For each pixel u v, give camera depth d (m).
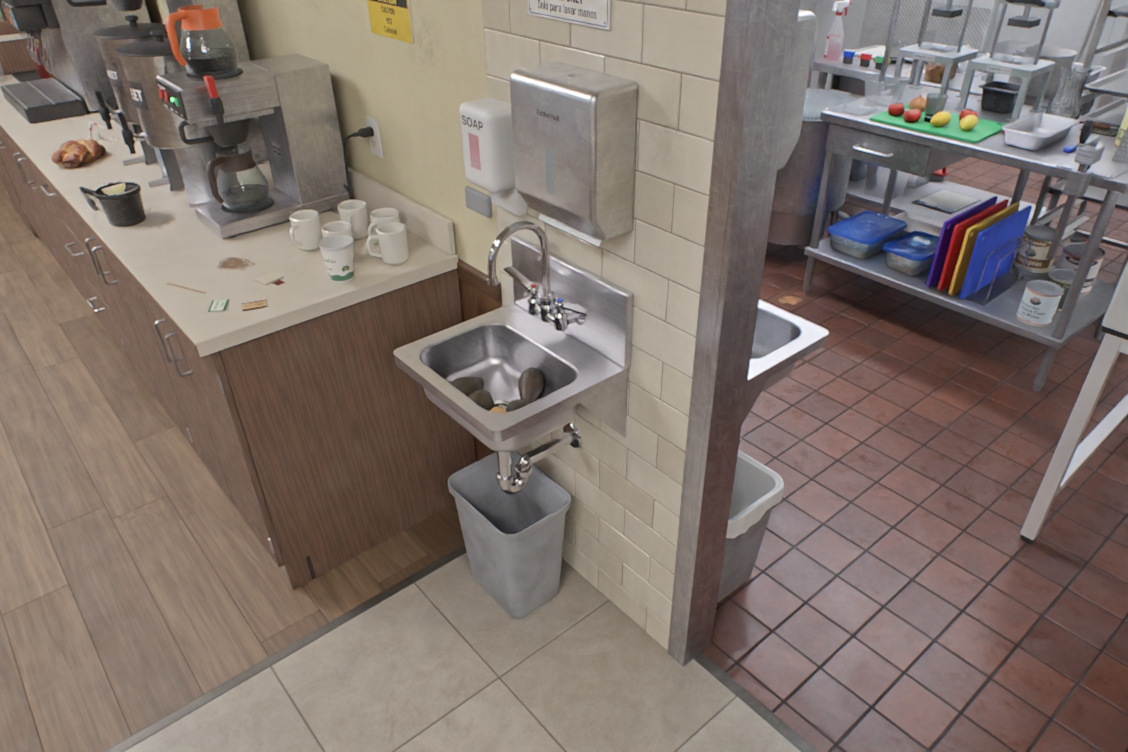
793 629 2.249
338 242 2.110
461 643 2.222
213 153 2.537
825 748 1.951
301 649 2.212
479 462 2.297
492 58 1.798
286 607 2.336
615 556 2.220
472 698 2.077
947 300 3.350
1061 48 3.615
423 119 2.137
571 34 1.573
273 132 2.405
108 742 1.986
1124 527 2.570
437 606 2.333
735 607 2.317
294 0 2.469
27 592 2.395
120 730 2.013
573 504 2.294
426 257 2.235
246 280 2.127
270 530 2.243
